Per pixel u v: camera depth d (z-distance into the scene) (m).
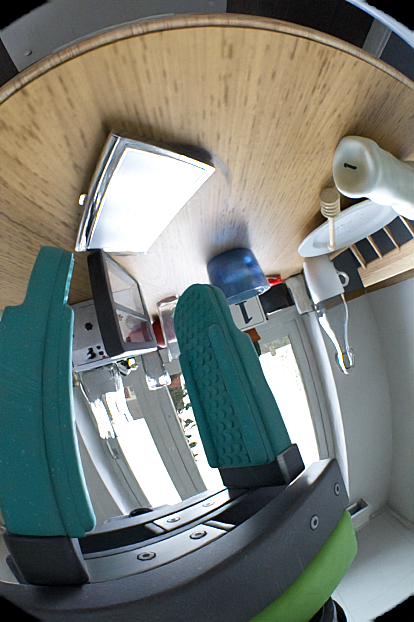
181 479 0.985
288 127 0.080
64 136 0.052
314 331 1.002
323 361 0.978
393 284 0.736
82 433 0.899
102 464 0.921
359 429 0.859
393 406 0.842
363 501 0.740
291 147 0.097
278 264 0.386
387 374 0.891
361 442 0.846
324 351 0.945
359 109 0.059
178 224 0.158
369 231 0.267
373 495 0.768
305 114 0.070
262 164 0.111
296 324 1.106
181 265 0.246
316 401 1.040
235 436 0.058
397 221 0.594
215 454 0.063
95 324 0.235
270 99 0.061
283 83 0.051
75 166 0.070
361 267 0.600
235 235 0.209
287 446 0.054
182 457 1.010
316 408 1.034
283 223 0.210
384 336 0.883
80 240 0.117
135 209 0.110
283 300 0.608
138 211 0.113
